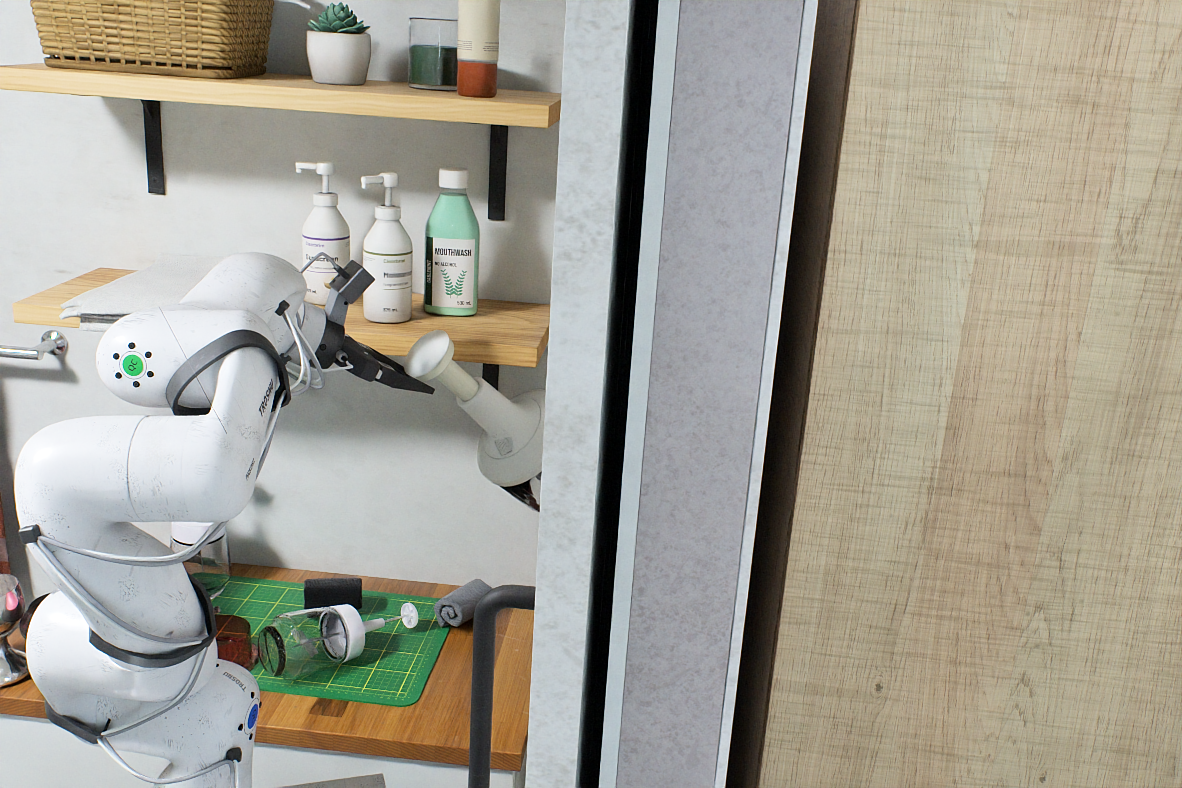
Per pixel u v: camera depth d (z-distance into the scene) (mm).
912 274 1062
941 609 1165
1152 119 1001
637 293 687
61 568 852
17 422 1866
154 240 1747
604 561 950
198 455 863
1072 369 1076
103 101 1687
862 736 1220
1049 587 1147
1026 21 986
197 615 965
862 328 1083
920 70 1006
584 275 679
